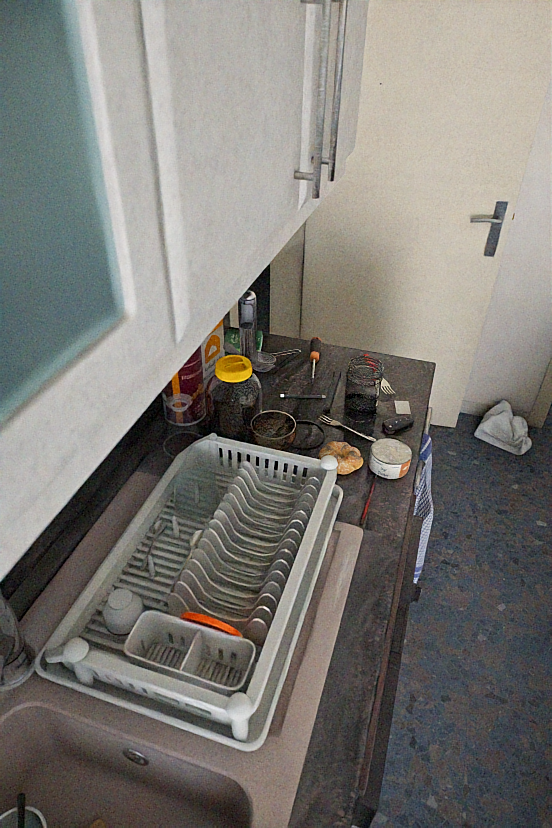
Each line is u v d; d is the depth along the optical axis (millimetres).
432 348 2501
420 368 1503
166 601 907
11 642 758
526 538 2203
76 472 484
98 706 790
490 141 1973
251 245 731
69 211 388
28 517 433
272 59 669
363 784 781
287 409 1351
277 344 1591
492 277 2257
